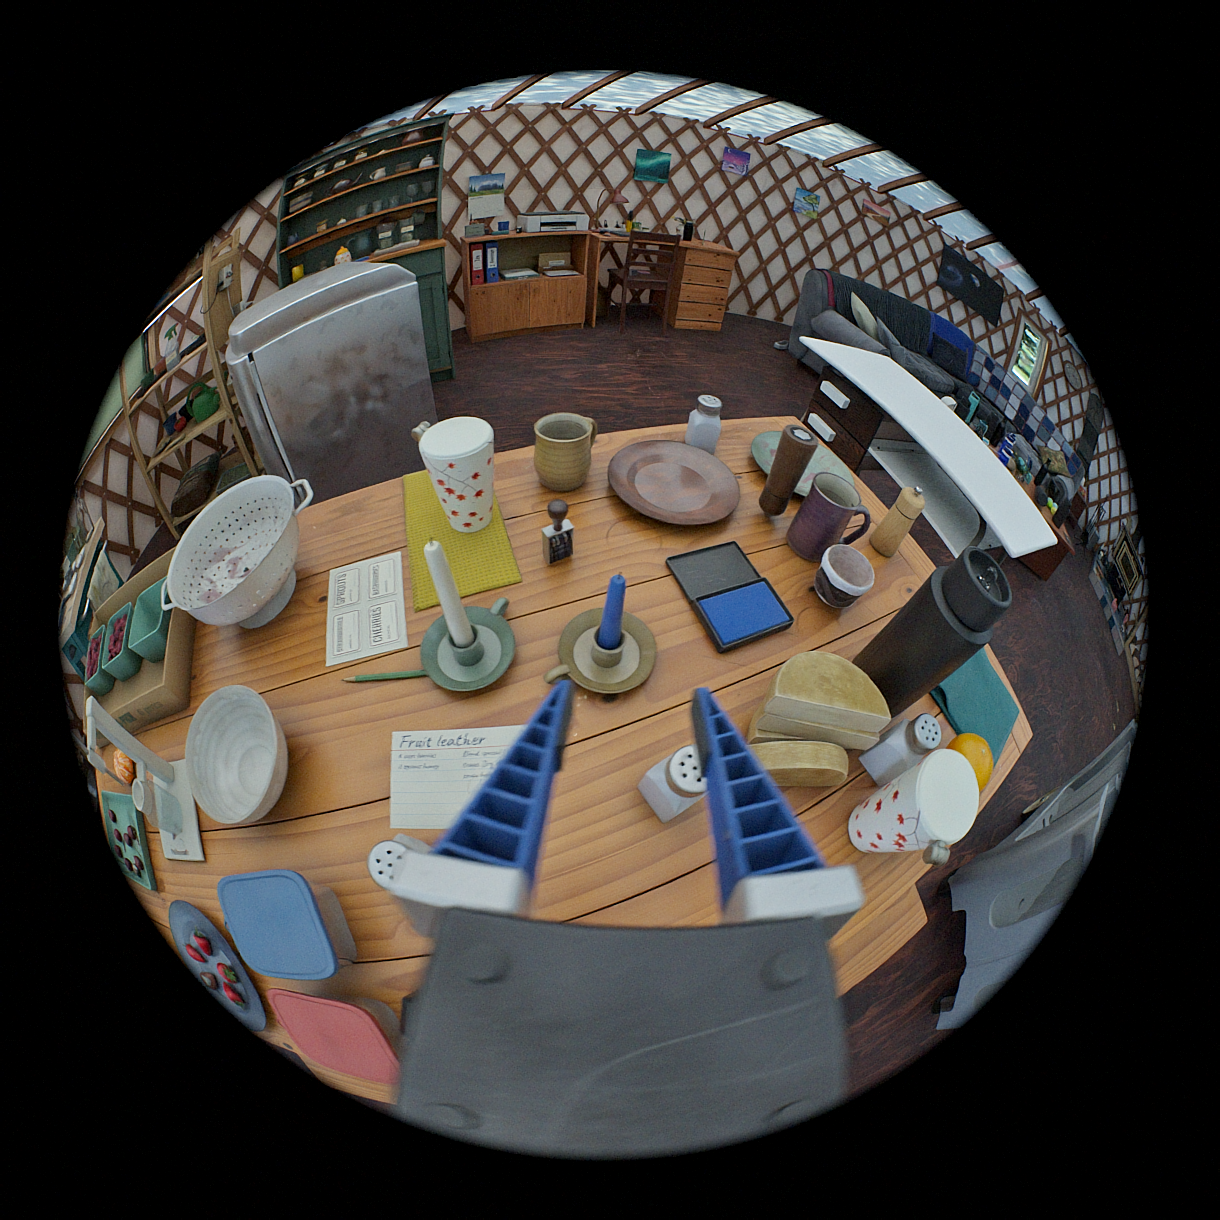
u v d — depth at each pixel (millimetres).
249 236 895
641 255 2930
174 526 1439
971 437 997
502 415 2057
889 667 396
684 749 329
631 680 453
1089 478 2164
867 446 1121
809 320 2454
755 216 2589
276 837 326
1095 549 2420
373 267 905
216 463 1560
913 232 2049
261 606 413
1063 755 1133
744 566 565
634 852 366
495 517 585
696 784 314
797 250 2845
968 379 2695
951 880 862
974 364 2556
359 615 483
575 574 541
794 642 507
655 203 2479
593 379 2337
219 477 1608
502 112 1193
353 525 567
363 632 471
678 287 2739
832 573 492
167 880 227
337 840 339
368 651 458
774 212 2515
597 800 393
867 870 352
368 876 325
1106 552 2183
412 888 68
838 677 390
